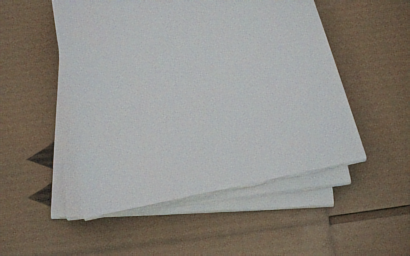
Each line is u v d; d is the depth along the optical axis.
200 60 0.715
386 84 0.727
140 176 0.668
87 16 0.743
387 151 0.697
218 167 0.669
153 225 0.676
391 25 0.756
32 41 0.765
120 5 0.745
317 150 0.672
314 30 0.726
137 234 0.673
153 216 0.680
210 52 0.718
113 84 0.708
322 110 0.689
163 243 0.669
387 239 0.661
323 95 0.695
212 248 0.665
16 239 0.675
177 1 0.744
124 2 0.746
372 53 0.742
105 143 0.683
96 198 0.661
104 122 0.692
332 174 0.673
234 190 0.670
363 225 0.668
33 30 0.771
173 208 0.675
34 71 0.750
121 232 0.674
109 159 0.676
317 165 0.666
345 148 0.672
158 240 0.670
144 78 0.709
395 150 0.697
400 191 0.679
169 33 0.728
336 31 0.755
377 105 0.718
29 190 0.695
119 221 0.679
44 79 0.746
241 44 0.721
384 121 0.710
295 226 0.670
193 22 0.733
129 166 0.673
